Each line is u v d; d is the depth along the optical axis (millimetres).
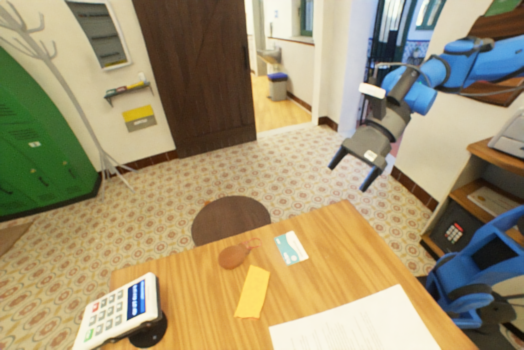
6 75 1400
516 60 455
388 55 2429
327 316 398
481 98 1118
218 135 2554
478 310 864
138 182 2307
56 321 1197
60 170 1796
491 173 1210
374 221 1744
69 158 1788
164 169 2464
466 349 328
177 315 408
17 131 1502
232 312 415
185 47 1852
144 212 1950
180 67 1952
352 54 2249
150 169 2485
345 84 2474
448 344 334
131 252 1610
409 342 341
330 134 2877
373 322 378
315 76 2719
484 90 1095
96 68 1703
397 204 1868
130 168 2301
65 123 1823
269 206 1943
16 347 1126
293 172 2290
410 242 1556
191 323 397
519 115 802
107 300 332
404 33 3187
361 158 494
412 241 1561
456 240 1214
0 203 1779
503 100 1037
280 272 481
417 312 381
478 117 1206
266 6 3626
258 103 3871
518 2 964
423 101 410
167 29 1692
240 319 404
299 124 3135
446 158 1512
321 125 3088
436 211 1298
